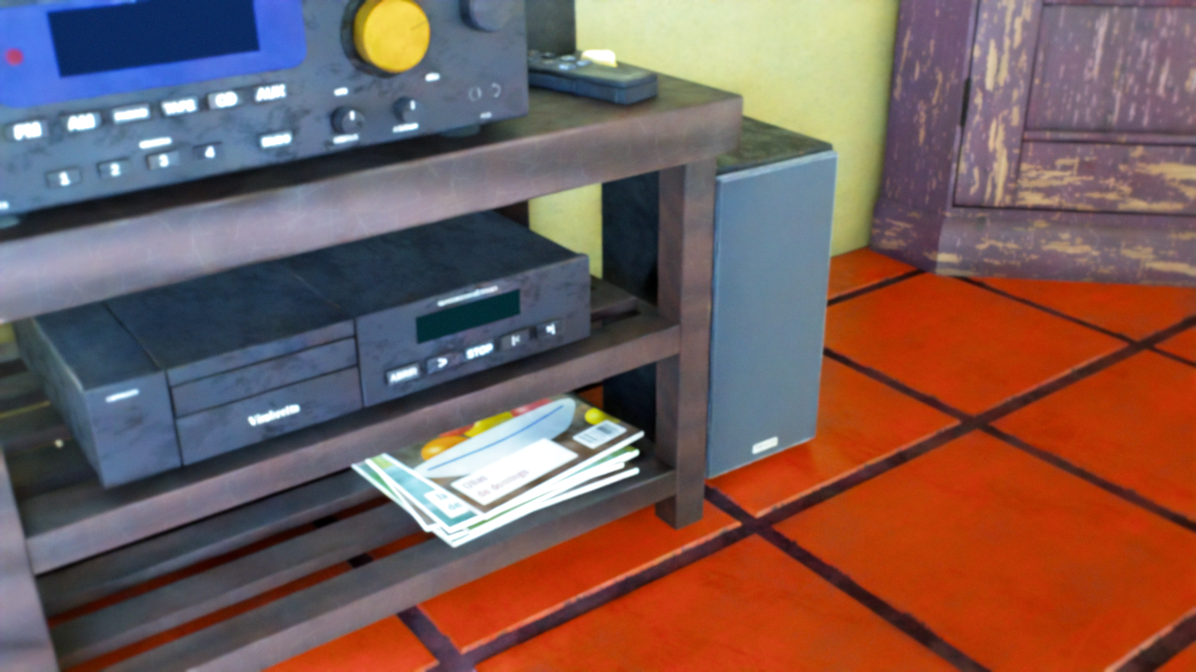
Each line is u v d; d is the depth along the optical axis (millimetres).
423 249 1054
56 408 936
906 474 1314
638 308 1189
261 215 814
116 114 741
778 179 1183
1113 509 1247
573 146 953
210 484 877
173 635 1075
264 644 957
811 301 1276
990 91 1728
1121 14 1669
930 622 1083
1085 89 1719
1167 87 1701
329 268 1014
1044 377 1524
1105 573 1147
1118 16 1670
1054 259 1804
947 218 1817
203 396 859
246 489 897
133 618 980
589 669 1029
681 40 1577
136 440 840
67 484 892
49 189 735
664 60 1571
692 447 1186
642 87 1026
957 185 1794
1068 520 1230
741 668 1029
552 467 1134
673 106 1011
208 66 768
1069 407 1451
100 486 868
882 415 1436
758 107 1704
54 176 731
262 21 779
